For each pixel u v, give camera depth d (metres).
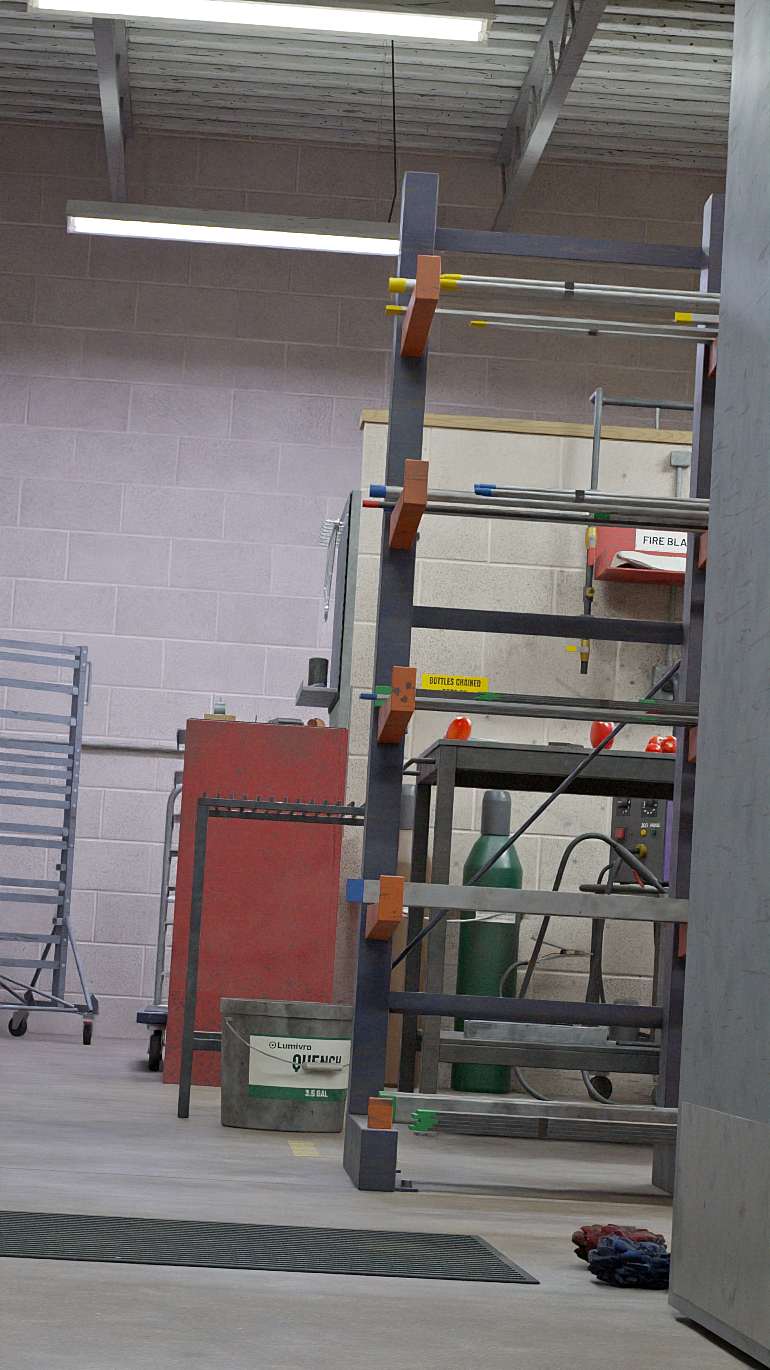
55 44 11.581
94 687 12.531
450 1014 5.703
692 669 5.689
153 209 10.976
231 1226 4.283
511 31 11.072
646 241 12.808
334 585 12.620
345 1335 3.178
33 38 11.578
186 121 12.603
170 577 12.585
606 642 9.584
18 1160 5.353
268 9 8.345
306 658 12.589
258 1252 3.938
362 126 12.444
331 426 12.673
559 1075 9.470
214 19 8.432
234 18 8.430
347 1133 5.592
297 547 12.623
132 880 12.478
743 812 3.313
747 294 3.479
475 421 9.604
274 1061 6.665
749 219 3.496
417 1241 4.230
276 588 12.605
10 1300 3.305
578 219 12.799
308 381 12.680
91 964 12.442
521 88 11.732
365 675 9.532
